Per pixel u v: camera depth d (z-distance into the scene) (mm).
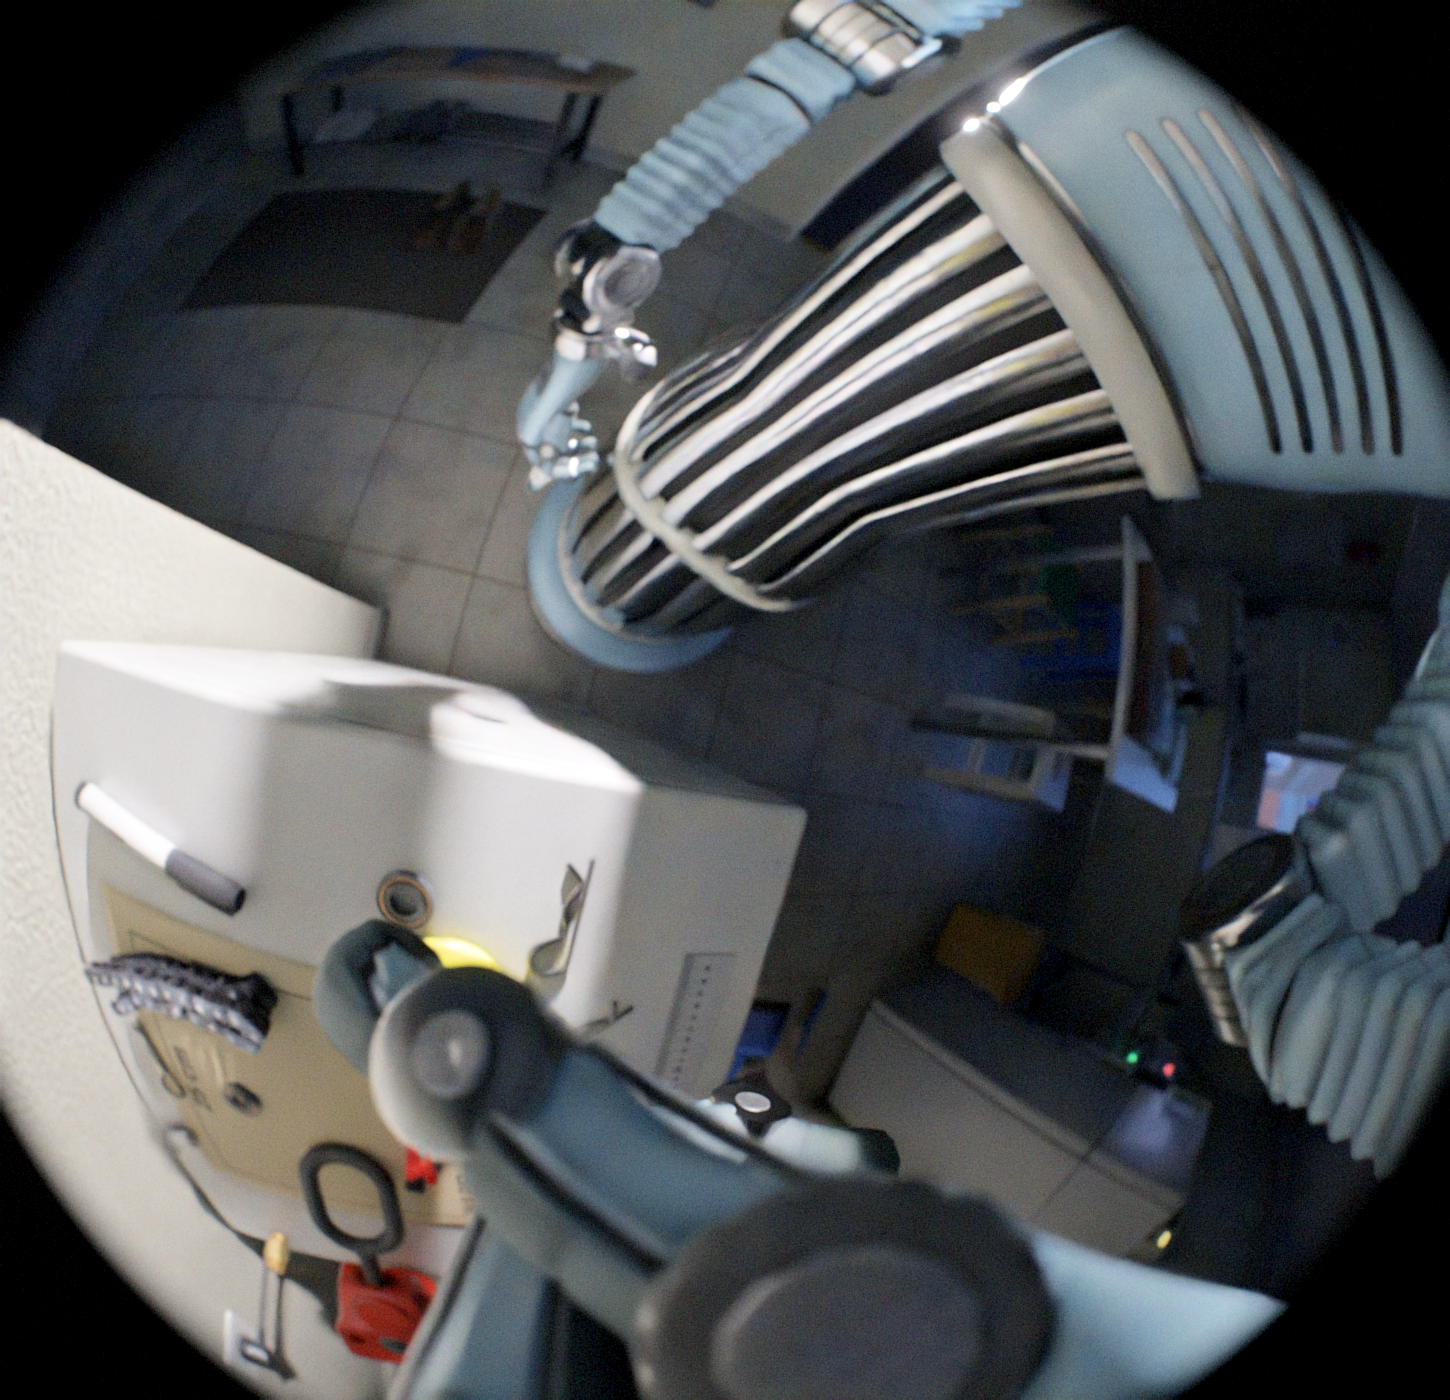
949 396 180
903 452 257
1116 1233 387
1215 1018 116
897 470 251
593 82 332
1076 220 65
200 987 110
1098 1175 563
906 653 1459
